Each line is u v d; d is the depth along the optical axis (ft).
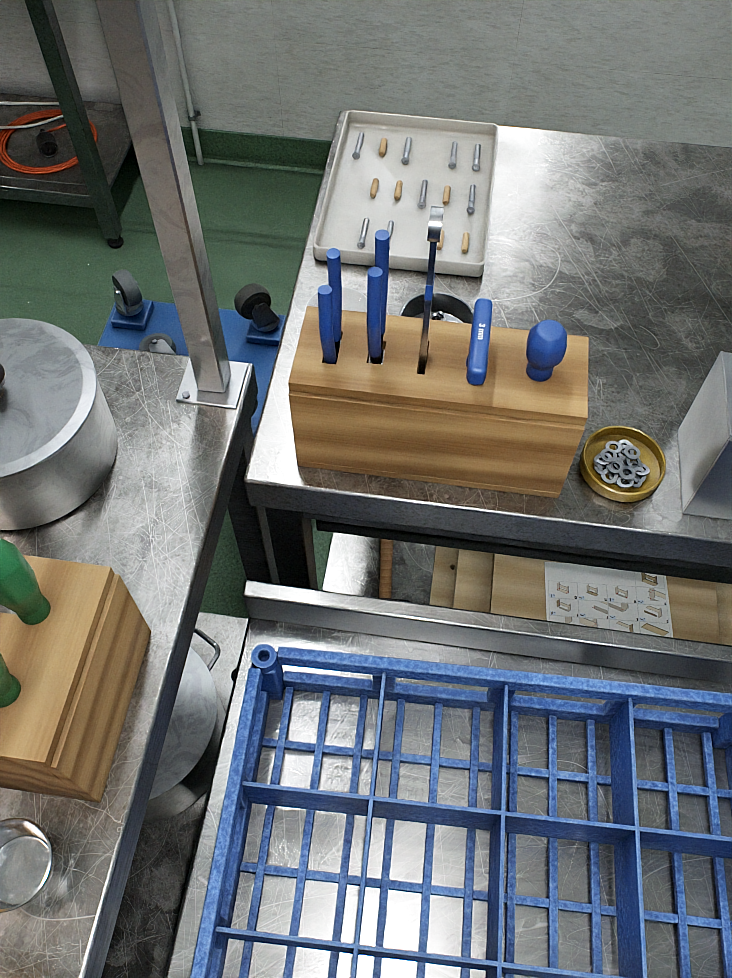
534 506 2.718
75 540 2.646
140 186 7.935
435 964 2.562
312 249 3.324
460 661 3.062
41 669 1.993
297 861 2.710
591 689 2.674
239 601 5.740
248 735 2.597
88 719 2.075
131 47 1.884
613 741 2.821
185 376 2.972
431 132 3.688
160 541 2.646
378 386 2.438
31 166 7.227
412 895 2.660
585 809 2.797
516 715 2.920
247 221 7.693
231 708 2.968
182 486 2.751
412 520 2.821
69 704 1.979
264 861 2.674
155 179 2.187
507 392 2.429
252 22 6.932
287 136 7.800
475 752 2.854
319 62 7.143
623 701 2.727
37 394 2.541
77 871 2.151
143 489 2.745
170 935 4.110
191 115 7.650
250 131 7.812
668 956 2.576
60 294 7.211
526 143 3.670
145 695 2.389
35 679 1.980
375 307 2.217
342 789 2.827
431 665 2.712
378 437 2.588
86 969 2.045
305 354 2.499
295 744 2.868
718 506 2.638
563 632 2.912
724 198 3.490
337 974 2.547
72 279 7.304
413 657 3.069
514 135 3.698
